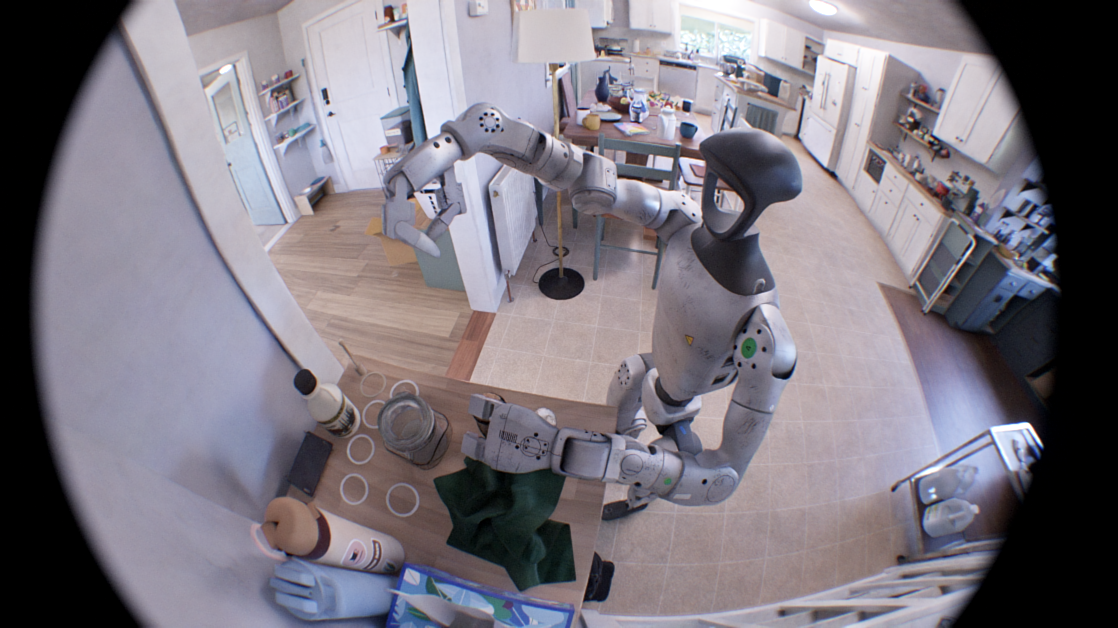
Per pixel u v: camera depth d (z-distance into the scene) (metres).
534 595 0.382
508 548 0.412
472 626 0.307
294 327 0.592
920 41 1.068
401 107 2.376
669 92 4.561
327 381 0.706
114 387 0.169
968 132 0.888
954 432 0.913
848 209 2.784
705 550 1.018
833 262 2.135
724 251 0.432
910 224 1.798
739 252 0.413
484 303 1.898
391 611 0.289
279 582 0.174
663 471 0.370
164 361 0.271
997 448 0.349
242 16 1.180
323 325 1.936
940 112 1.132
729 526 1.069
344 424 0.537
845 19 1.739
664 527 1.119
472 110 0.339
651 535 1.103
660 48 4.451
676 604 0.872
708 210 0.419
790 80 3.977
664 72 4.325
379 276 2.218
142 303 0.226
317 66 2.143
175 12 0.126
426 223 1.775
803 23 2.989
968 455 0.582
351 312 2.000
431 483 0.514
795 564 0.851
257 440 0.484
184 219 0.292
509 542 0.416
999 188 0.797
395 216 0.310
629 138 1.759
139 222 0.202
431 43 0.920
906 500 0.811
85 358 0.129
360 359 0.694
